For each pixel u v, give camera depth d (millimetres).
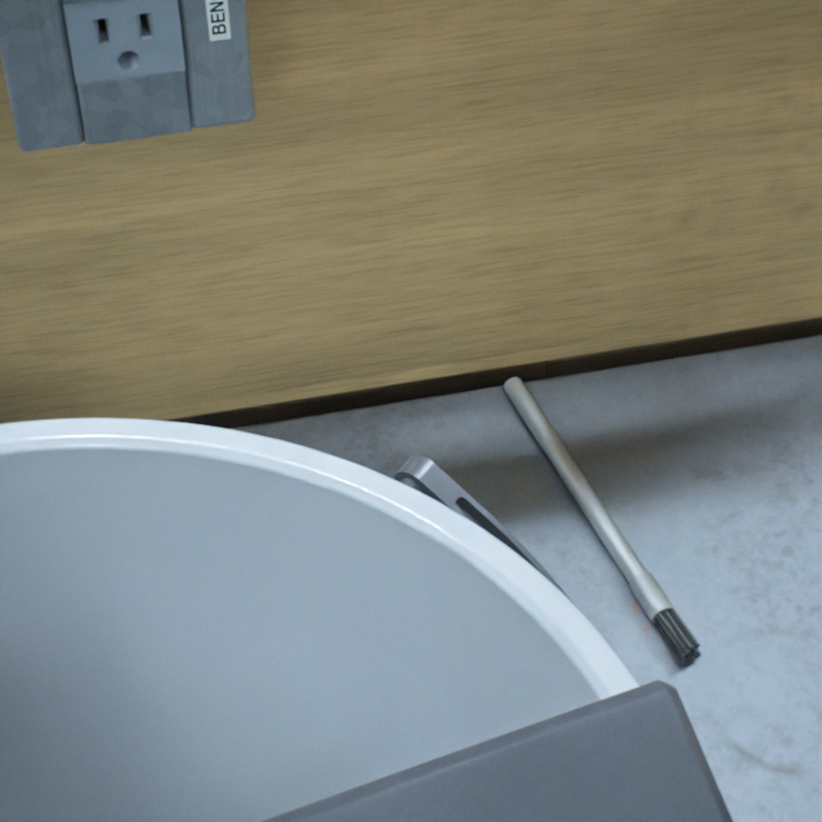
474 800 221
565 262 837
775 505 823
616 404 861
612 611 789
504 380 918
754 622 784
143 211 775
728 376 871
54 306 799
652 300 863
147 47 657
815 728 752
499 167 794
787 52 783
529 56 760
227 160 766
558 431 851
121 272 794
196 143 757
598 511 810
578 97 778
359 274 819
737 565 803
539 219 818
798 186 833
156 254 791
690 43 770
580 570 802
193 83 673
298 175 777
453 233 814
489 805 221
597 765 224
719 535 813
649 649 776
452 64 755
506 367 912
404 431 853
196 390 847
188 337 825
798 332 934
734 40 774
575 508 823
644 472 836
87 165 755
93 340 816
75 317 805
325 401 904
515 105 774
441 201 801
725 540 811
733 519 818
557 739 224
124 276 796
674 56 773
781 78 791
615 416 857
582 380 871
